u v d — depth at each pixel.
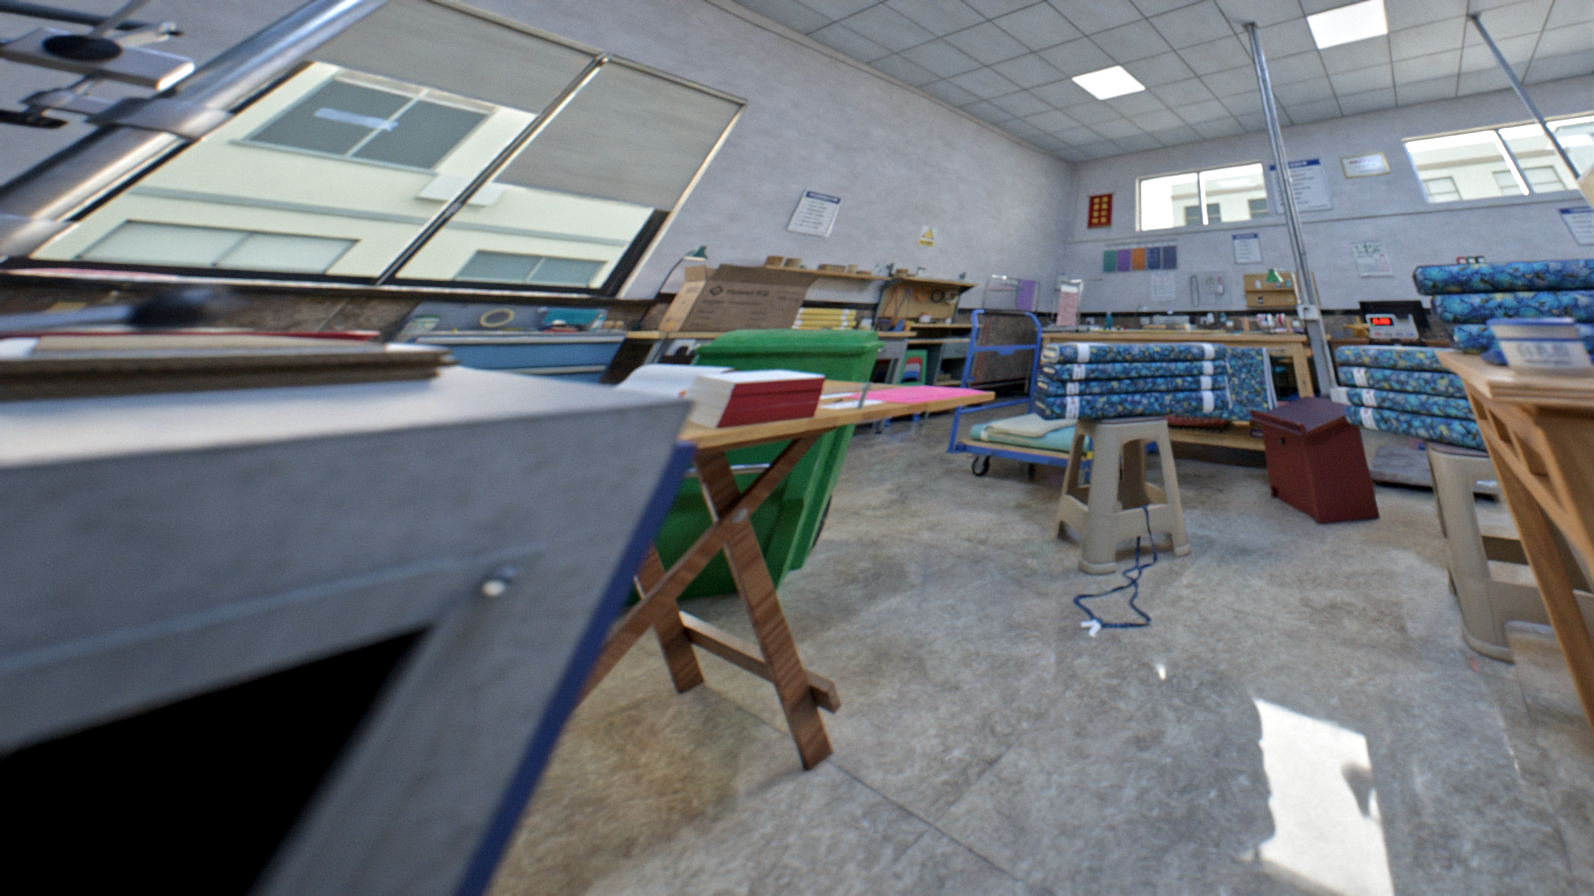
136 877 0.295
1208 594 1.282
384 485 0.204
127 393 0.284
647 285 2.900
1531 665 1.015
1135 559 1.476
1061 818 0.693
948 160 5.289
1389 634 1.117
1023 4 3.843
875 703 0.904
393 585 0.192
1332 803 0.717
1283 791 0.735
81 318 0.185
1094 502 1.512
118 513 0.163
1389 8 3.868
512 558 0.217
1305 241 5.198
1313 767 0.776
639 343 2.529
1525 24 4.061
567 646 0.231
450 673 0.197
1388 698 0.922
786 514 1.372
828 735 0.832
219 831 0.292
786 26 4.131
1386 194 5.091
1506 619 1.066
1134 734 0.837
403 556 0.203
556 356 2.237
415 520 0.207
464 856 0.195
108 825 0.337
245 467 0.182
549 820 0.686
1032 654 1.042
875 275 4.075
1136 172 6.808
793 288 3.081
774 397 0.747
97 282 1.651
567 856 0.640
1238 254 5.449
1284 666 1.009
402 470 0.208
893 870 0.625
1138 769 0.771
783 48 4.060
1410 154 5.300
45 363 0.268
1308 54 4.516
